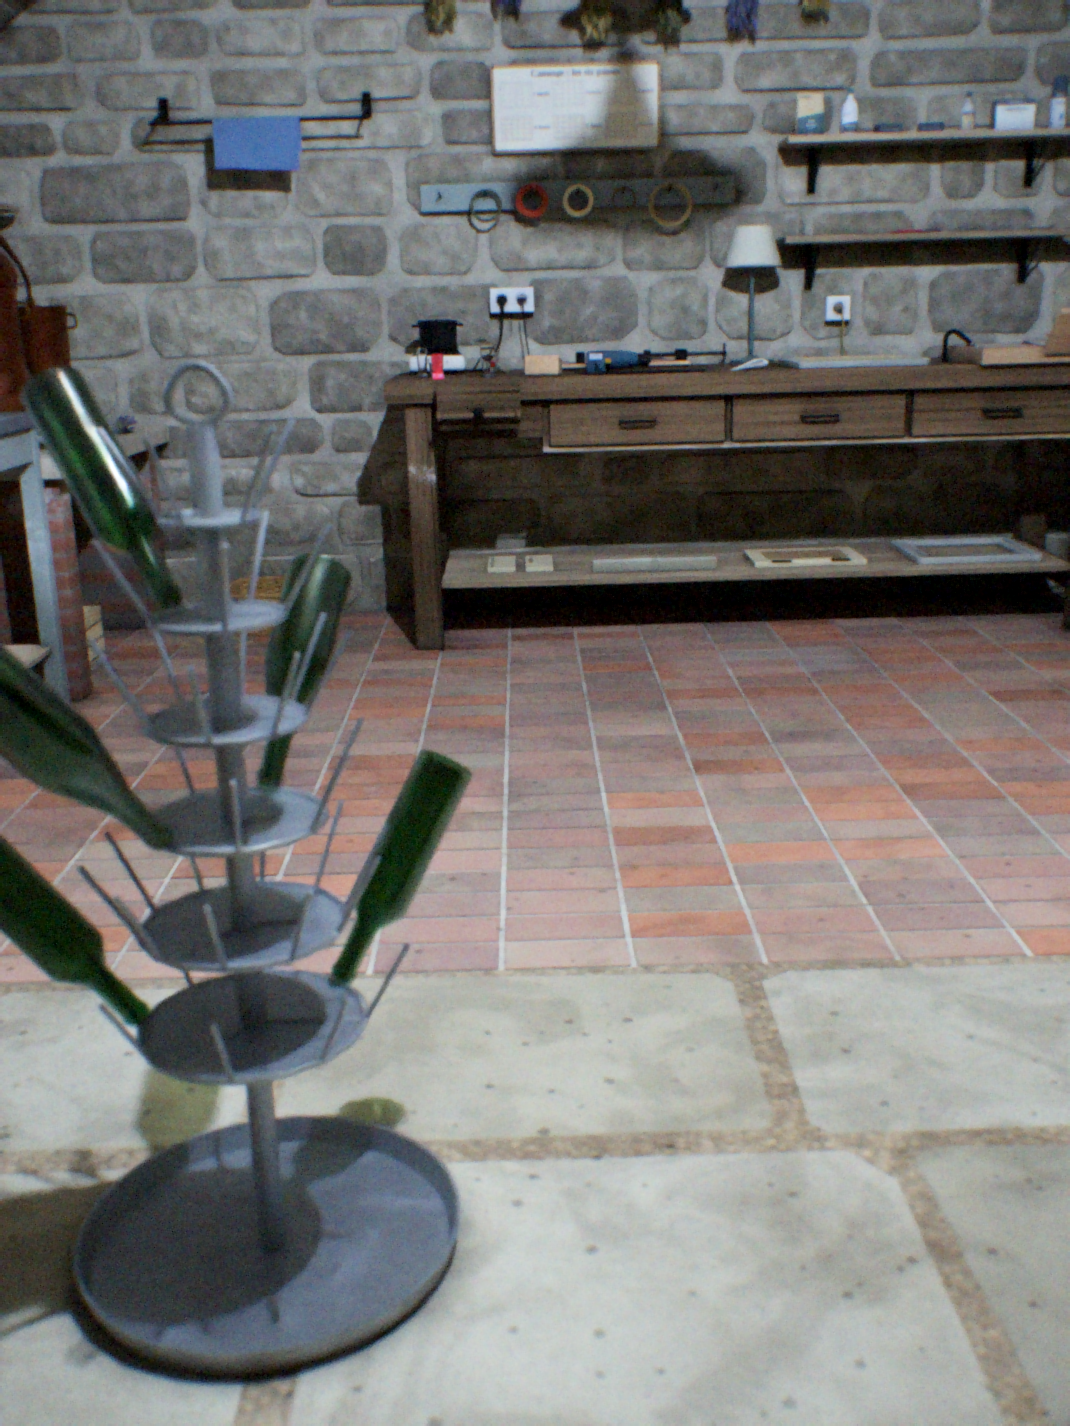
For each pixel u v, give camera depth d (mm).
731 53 4854
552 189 4932
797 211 4990
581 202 4944
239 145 4744
